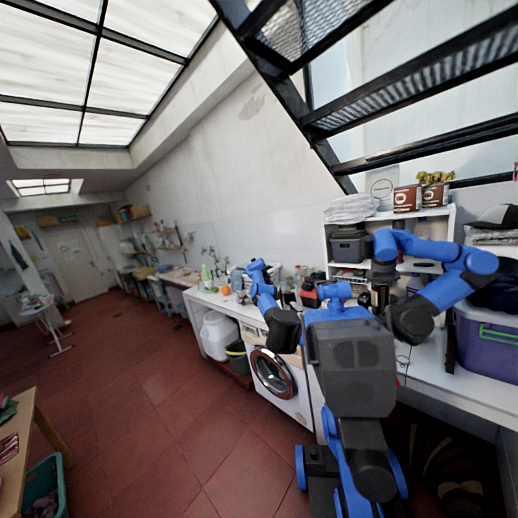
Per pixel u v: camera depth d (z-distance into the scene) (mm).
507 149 1371
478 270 591
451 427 1335
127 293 5650
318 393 1202
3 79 1464
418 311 599
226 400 1842
